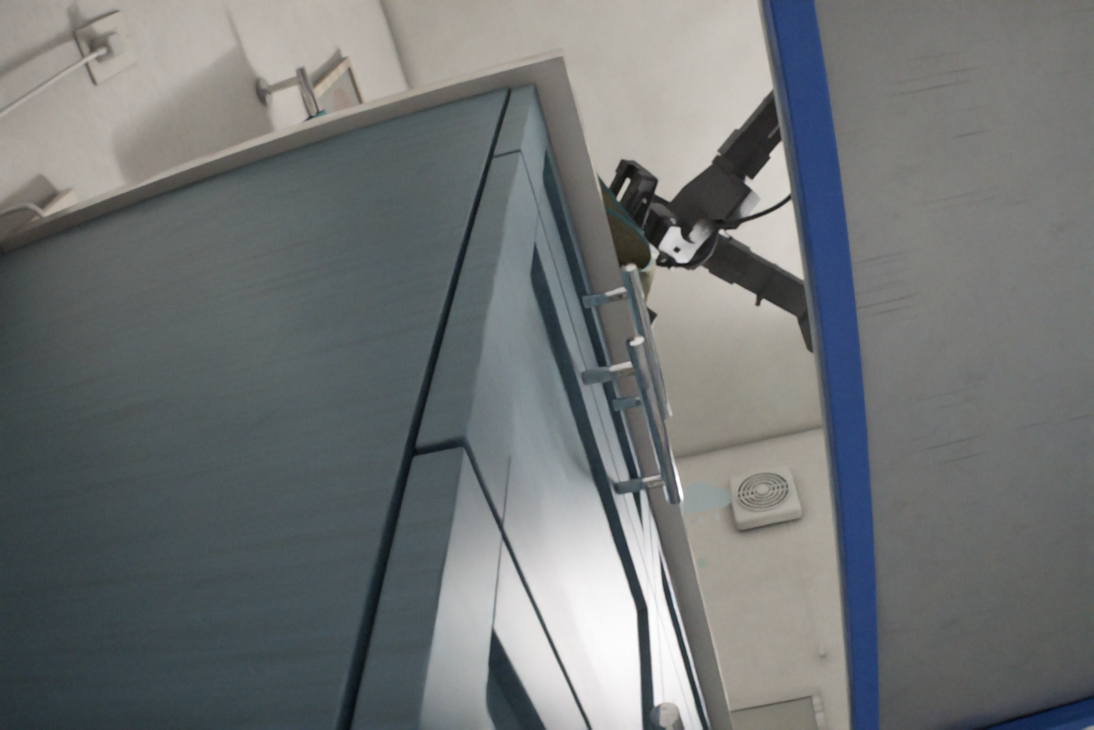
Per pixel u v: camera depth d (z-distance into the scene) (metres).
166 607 0.234
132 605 0.238
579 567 0.454
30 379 0.414
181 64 1.083
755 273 1.025
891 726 0.869
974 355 0.609
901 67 0.497
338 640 0.209
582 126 0.655
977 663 0.812
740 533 2.527
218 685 0.203
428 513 0.246
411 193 0.478
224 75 1.207
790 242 2.463
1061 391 0.627
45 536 0.282
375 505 0.252
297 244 0.461
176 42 1.075
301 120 1.477
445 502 0.249
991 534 0.710
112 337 0.427
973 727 0.880
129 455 0.315
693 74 2.203
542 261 0.494
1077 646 0.807
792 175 0.537
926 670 0.814
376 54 1.987
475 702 0.225
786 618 2.221
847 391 0.594
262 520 0.259
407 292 0.369
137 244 0.563
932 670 0.815
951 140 0.521
